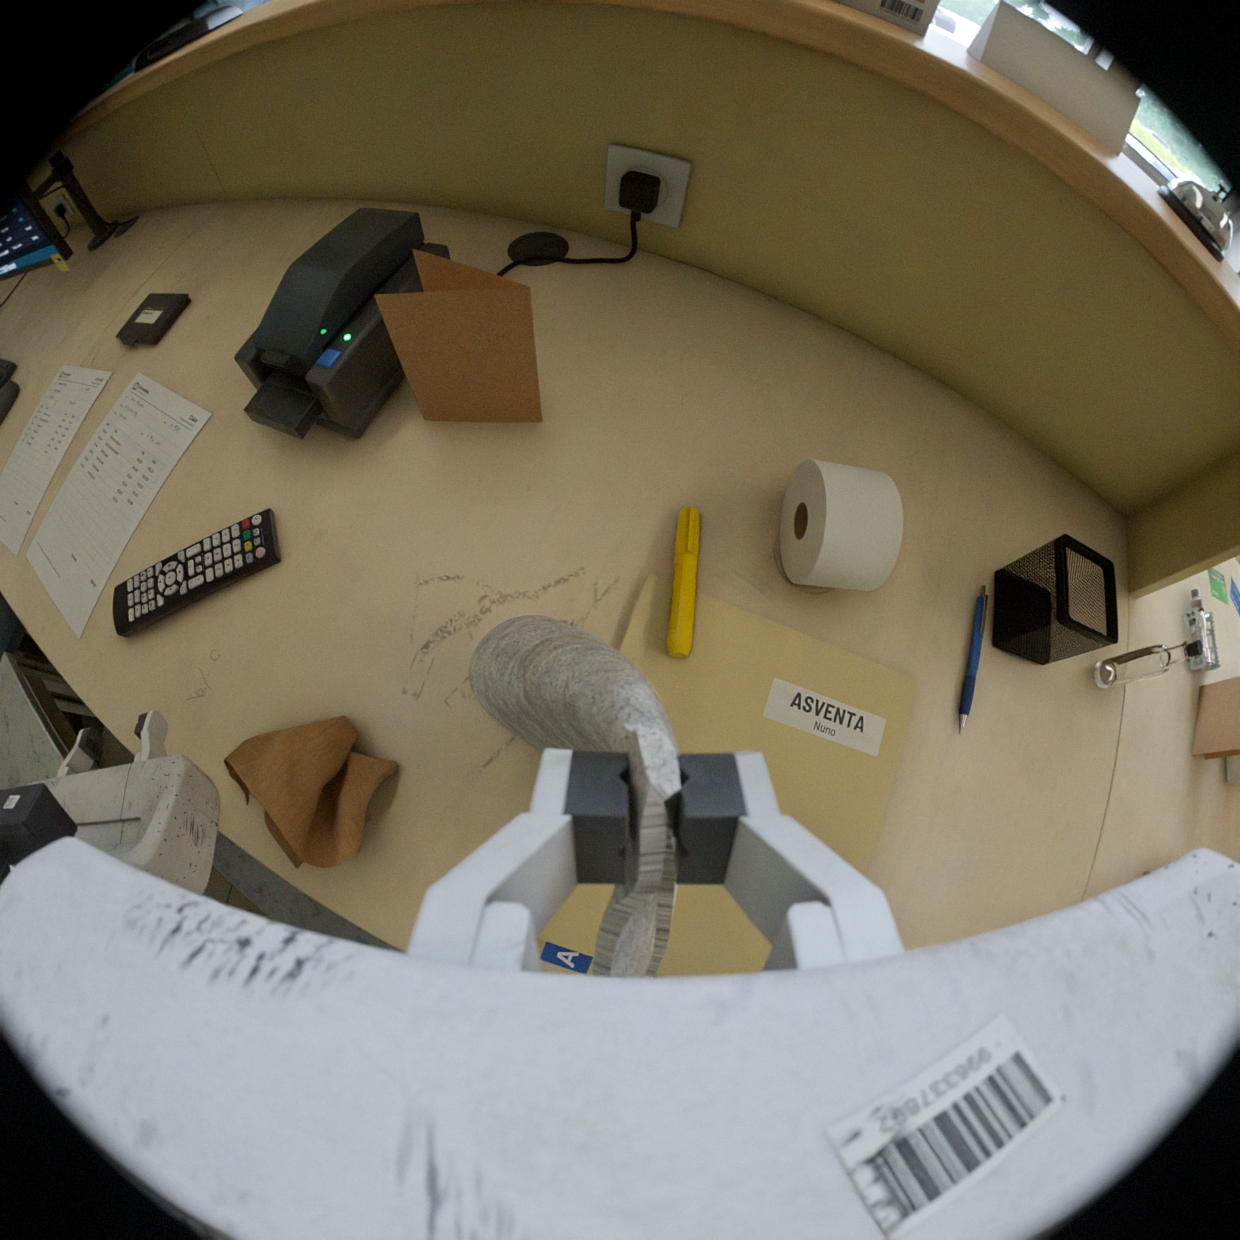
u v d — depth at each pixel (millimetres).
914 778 378
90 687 335
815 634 401
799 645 388
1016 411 461
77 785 192
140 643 353
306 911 728
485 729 365
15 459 383
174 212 522
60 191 409
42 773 290
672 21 230
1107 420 388
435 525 400
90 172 385
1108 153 160
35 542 360
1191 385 274
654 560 406
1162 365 285
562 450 424
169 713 342
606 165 403
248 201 518
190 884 189
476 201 490
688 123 331
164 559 354
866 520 328
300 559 385
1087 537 459
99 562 365
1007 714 397
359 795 313
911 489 444
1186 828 380
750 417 447
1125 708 411
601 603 394
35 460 385
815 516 345
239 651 362
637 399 442
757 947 331
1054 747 393
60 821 131
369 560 389
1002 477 463
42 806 122
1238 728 335
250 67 271
